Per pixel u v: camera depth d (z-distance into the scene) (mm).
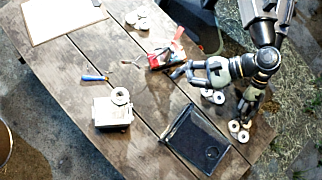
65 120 1597
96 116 740
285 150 1865
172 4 1691
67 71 880
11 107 1538
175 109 925
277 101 1965
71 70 884
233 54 1991
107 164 1579
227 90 989
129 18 960
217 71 593
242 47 2028
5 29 869
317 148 1928
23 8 901
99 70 906
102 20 960
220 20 2055
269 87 1973
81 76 886
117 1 996
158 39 780
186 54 994
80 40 921
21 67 1622
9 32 870
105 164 1576
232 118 962
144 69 891
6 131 1435
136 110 895
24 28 887
